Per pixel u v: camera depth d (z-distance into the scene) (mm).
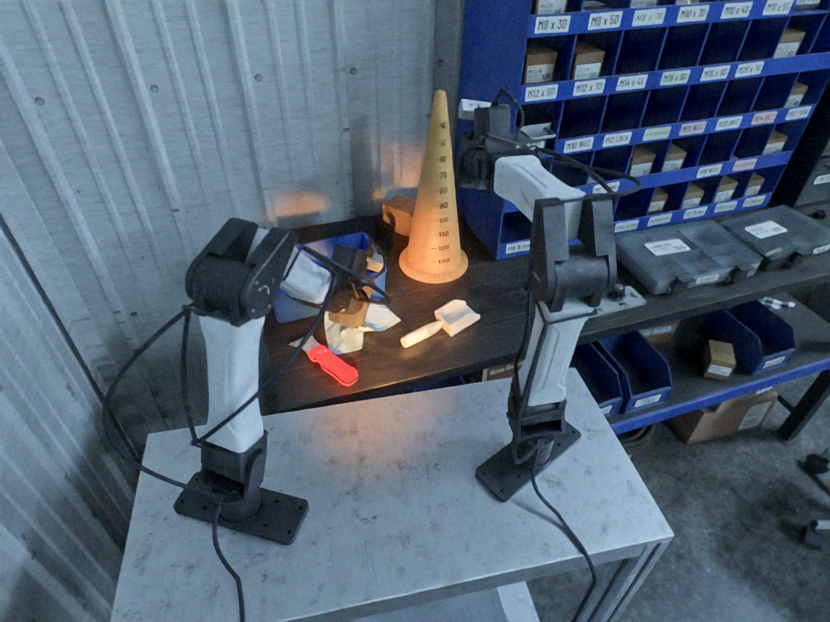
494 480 863
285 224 1522
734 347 1754
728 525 1851
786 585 1702
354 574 759
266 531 794
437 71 1390
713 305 1302
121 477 1620
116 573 1462
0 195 1206
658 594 1676
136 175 1306
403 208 1439
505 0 1086
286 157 1401
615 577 943
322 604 728
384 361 1113
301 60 1265
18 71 1101
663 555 1769
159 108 1231
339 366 1072
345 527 811
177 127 1269
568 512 834
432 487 863
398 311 1233
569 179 1395
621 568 918
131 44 1134
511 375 1613
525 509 837
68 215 1295
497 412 980
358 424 955
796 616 1633
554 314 679
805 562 1758
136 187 1322
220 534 800
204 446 734
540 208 631
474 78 1291
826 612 1643
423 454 910
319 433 940
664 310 1249
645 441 1986
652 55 1190
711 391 1653
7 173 1192
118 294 1485
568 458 908
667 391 1584
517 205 760
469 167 953
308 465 891
